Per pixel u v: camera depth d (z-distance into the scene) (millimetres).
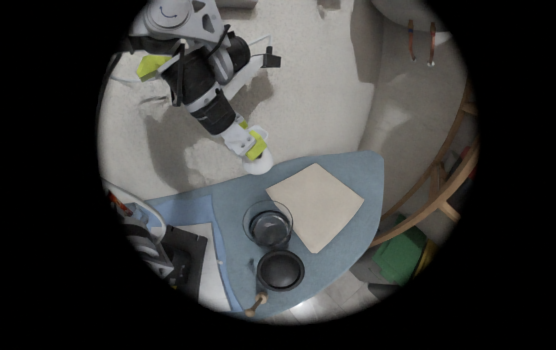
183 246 123
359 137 767
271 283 72
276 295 88
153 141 184
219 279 93
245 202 275
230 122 158
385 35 418
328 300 282
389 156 623
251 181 340
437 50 200
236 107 277
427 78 311
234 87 158
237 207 259
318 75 354
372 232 186
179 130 219
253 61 167
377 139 691
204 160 288
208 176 316
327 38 300
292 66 298
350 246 169
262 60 176
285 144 420
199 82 102
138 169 169
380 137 668
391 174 616
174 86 88
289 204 261
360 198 264
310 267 141
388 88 540
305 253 169
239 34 195
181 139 230
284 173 375
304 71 323
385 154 650
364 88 531
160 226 144
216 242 168
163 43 52
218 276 98
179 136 224
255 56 181
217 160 311
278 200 271
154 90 148
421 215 196
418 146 436
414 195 450
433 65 252
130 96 112
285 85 316
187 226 171
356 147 822
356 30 332
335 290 348
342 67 388
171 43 61
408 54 355
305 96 368
